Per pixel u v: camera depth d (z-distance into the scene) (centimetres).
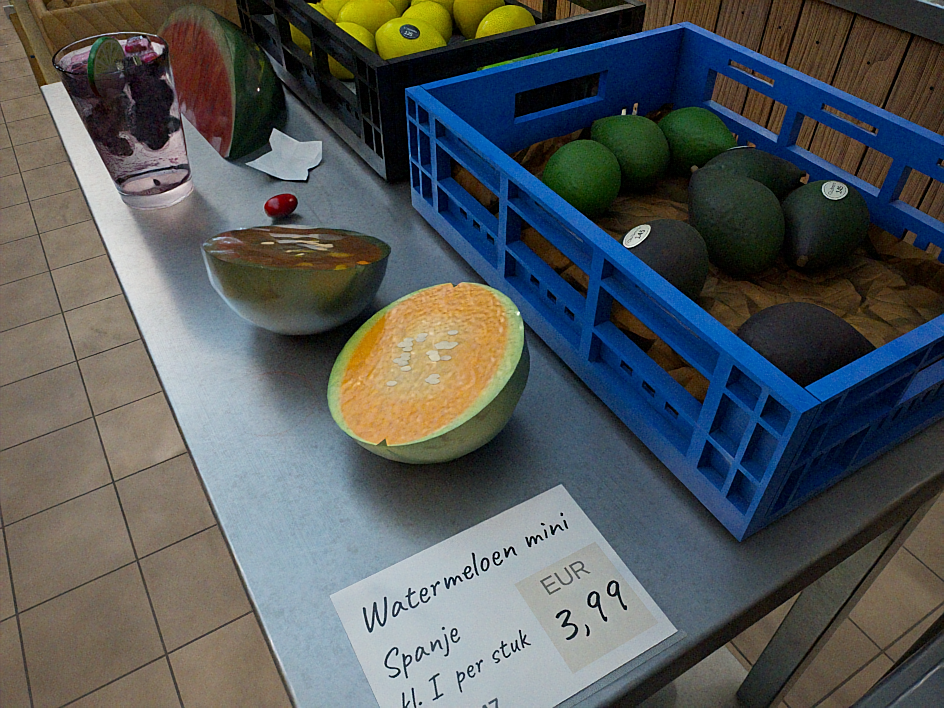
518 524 41.3
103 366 164.8
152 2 90.4
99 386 160.2
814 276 55.9
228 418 47.4
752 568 39.5
